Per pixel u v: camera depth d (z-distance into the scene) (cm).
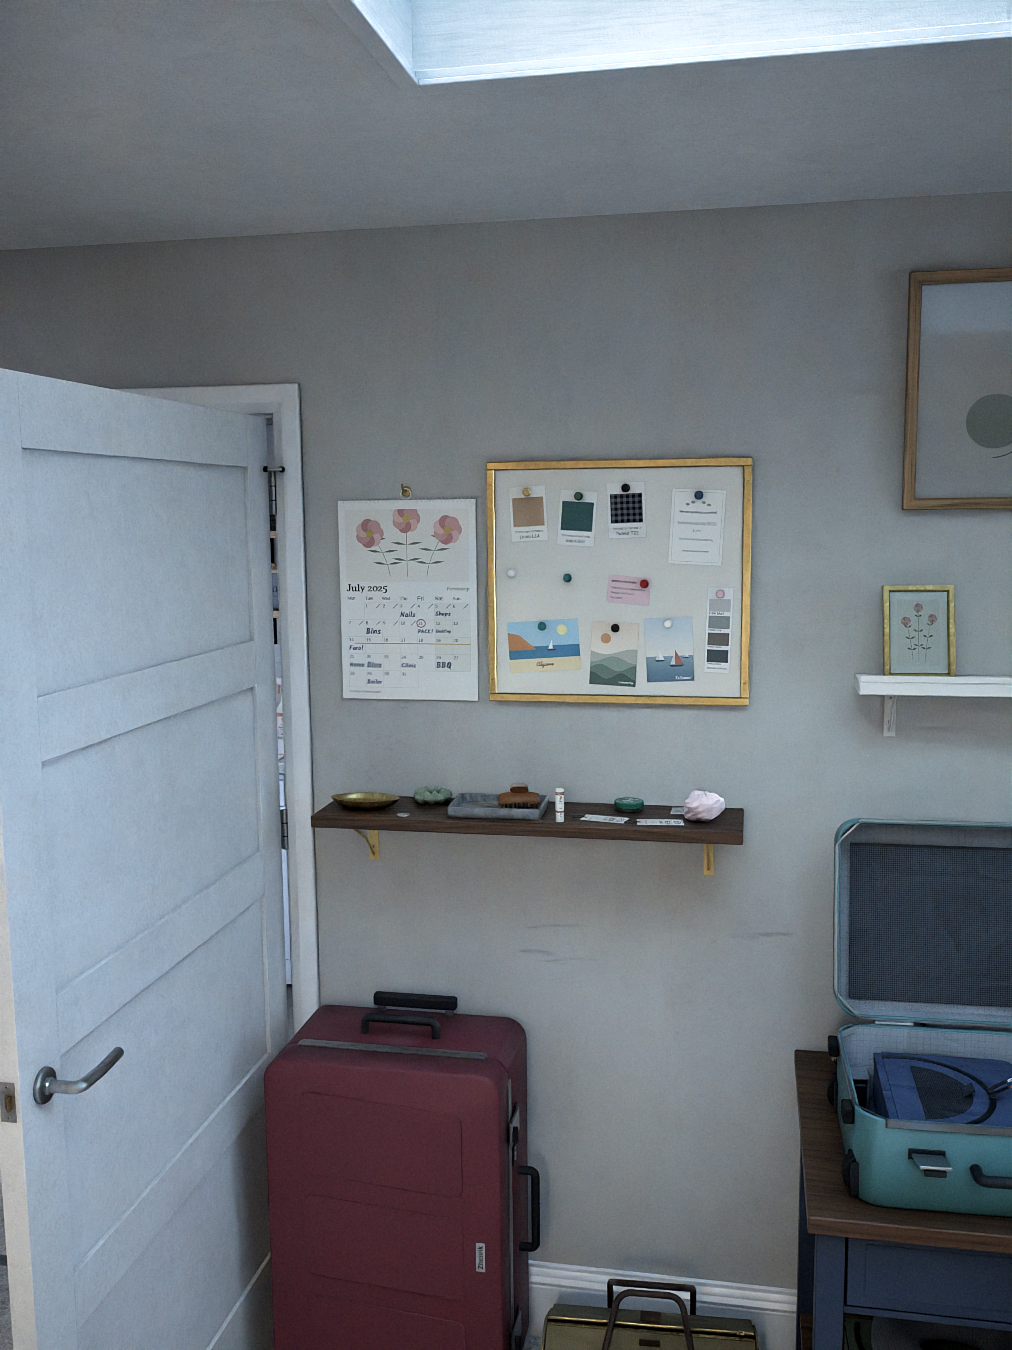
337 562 260.9
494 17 158.2
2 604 168.3
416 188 219.5
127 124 181.8
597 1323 255.6
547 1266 272.5
